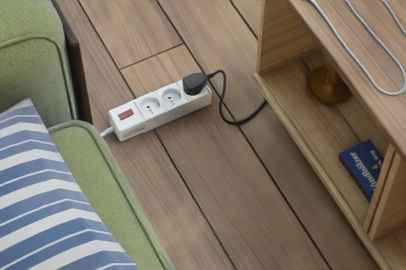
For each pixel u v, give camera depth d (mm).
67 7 2024
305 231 1740
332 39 1440
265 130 1851
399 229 1624
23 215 1121
